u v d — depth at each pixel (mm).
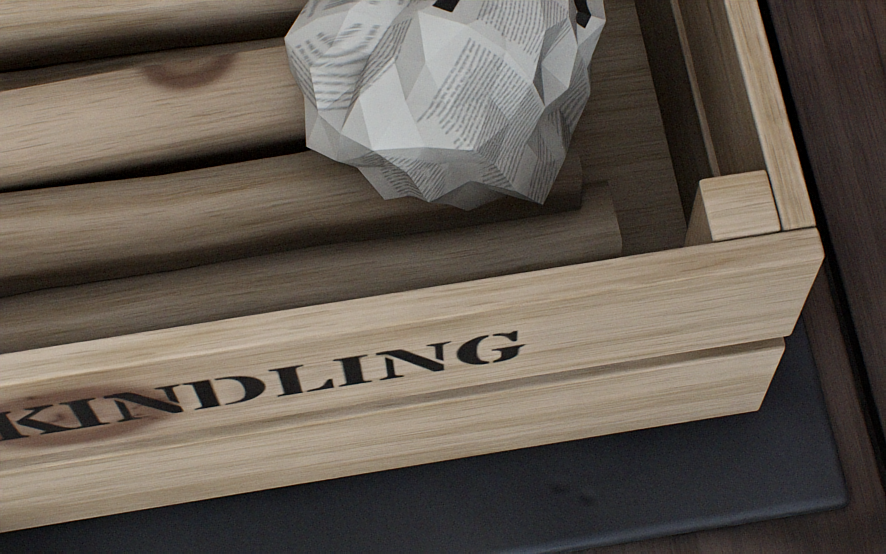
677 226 452
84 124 410
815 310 460
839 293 467
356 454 413
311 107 382
